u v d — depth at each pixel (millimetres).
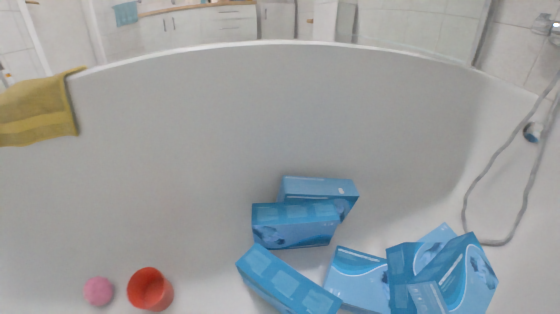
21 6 536
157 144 344
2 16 445
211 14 1584
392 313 247
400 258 280
